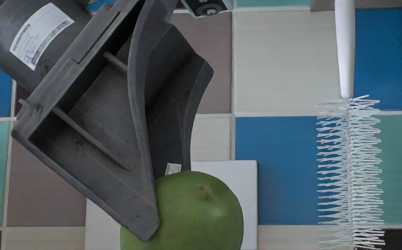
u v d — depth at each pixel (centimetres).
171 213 52.6
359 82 95.8
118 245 92.7
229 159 94.9
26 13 58.8
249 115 96.1
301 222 92.6
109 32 53.5
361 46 96.8
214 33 98.6
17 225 95.1
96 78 54.9
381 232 88.7
